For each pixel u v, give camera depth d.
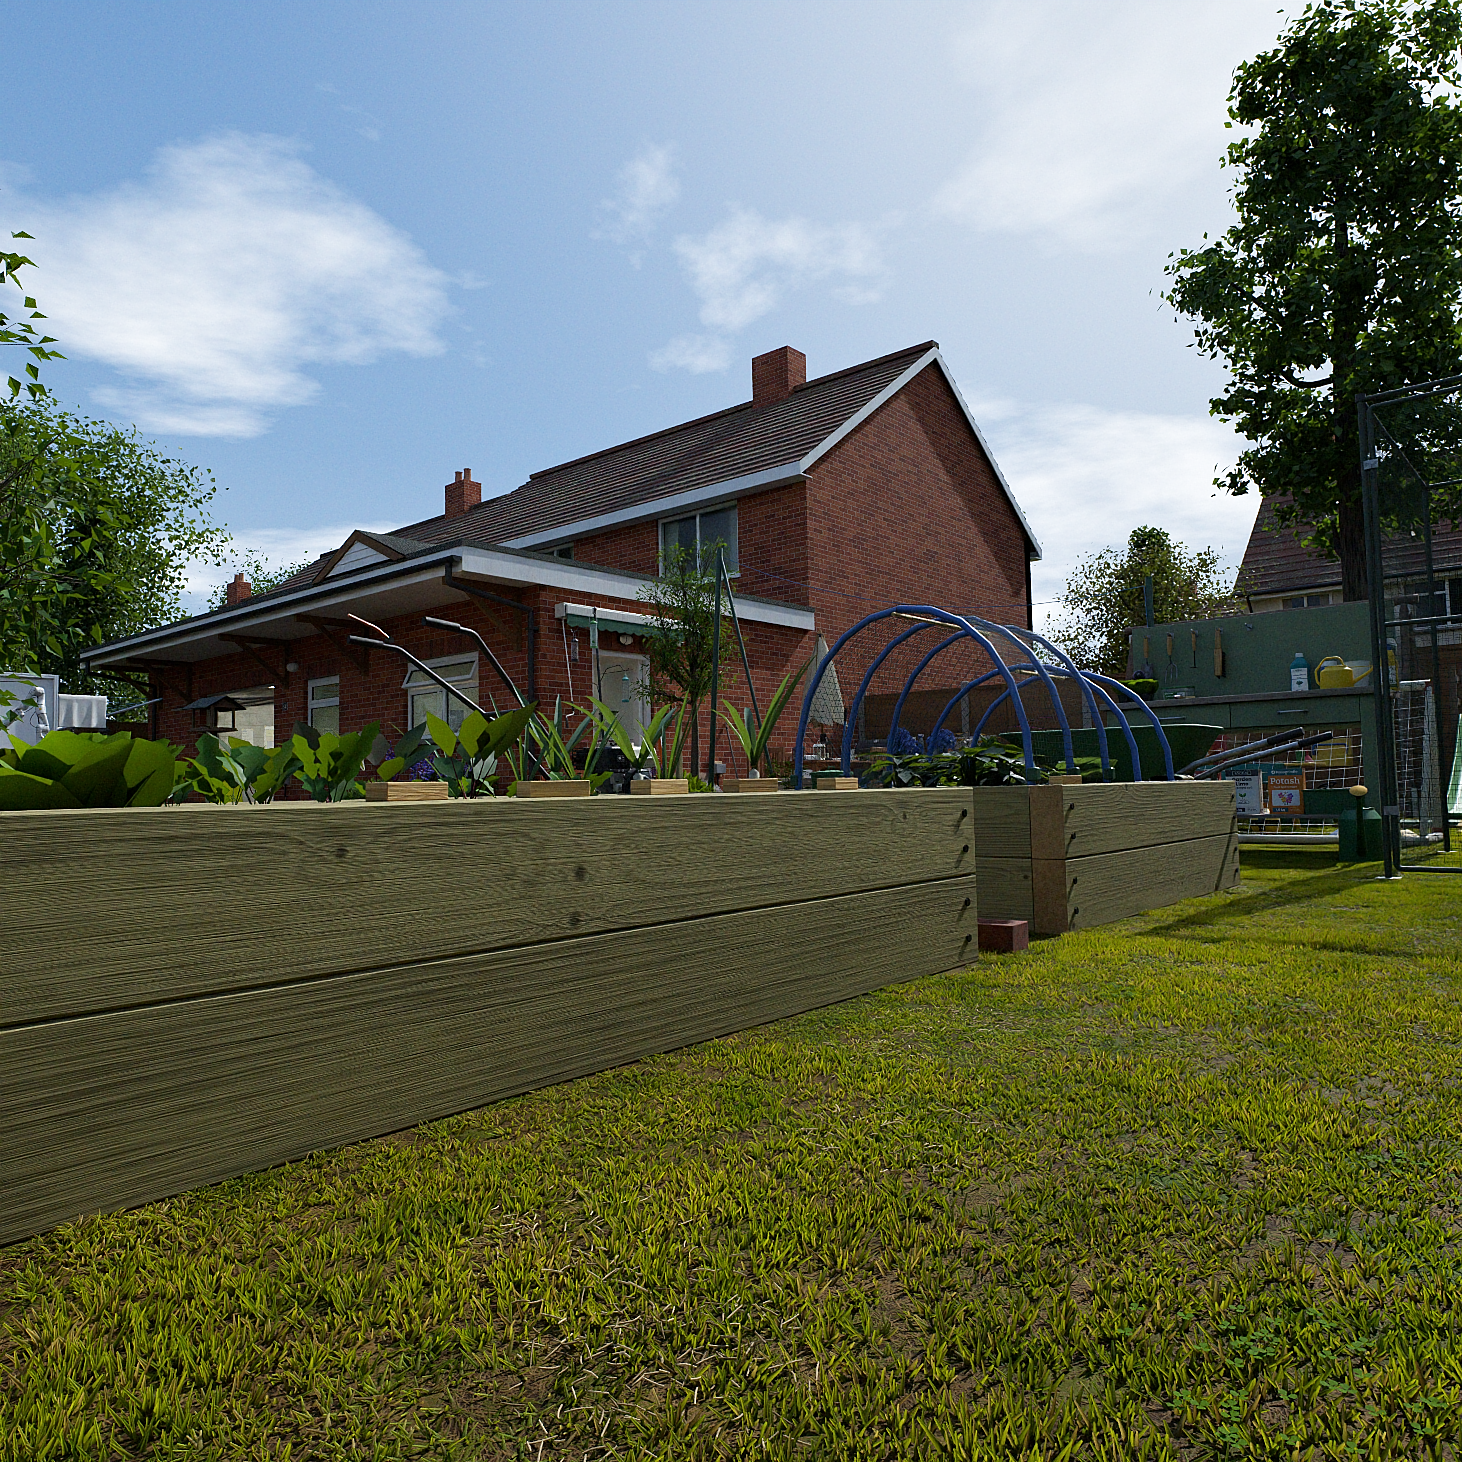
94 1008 1.020
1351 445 13.796
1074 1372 0.717
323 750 1.462
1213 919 2.974
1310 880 4.018
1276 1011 1.793
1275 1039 1.590
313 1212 1.022
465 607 12.450
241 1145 1.119
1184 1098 1.320
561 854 1.473
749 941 1.772
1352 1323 0.772
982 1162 1.108
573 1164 1.138
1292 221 13.541
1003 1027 1.712
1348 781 11.841
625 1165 1.116
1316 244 15.744
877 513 16.919
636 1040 1.562
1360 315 14.287
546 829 1.455
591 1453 0.641
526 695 11.637
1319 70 14.590
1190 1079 1.405
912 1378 0.712
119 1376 0.710
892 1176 1.075
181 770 1.775
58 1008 0.998
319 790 1.518
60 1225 0.989
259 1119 1.134
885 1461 0.627
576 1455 0.639
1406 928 2.703
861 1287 0.845
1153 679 6.422
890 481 17.280
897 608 3.336
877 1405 0.676
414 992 1.286
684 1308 0.811
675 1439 0.645
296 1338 0.779
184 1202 1.046
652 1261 0.900
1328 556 15.738
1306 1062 1.462
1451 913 2.979
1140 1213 0.978
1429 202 14.241
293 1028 1.168
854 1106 1.324
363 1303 0.836
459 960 1.337
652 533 17.556
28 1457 0.636
